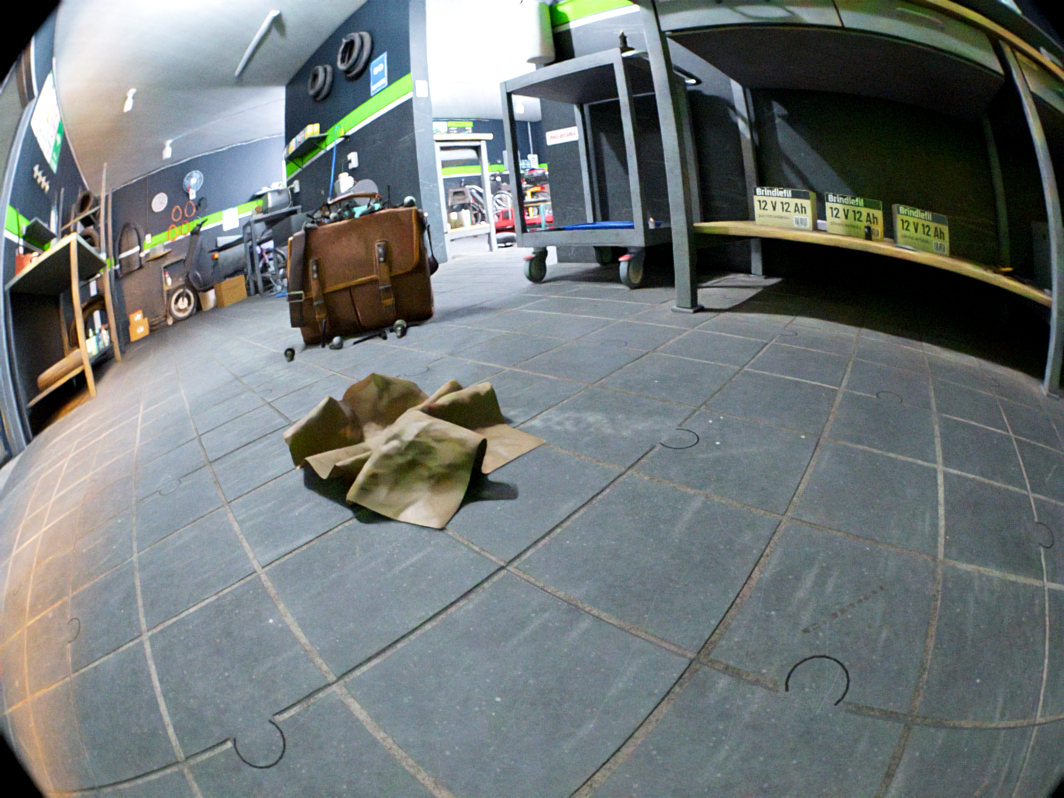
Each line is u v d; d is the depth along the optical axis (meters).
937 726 0.125
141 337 4.105
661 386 0.653
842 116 1.012
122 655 0.205
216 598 0.309
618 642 0.275
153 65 1.309
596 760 0.193
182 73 1.798
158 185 3.844
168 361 1.549
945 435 0.417
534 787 0.179
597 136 1.687
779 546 0.330
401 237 1.133
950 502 0.310
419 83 2.262
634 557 0.350
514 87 1.294
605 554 0.358
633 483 0.444
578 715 0.225
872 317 0.935
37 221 0.781
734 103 1.260
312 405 0.736
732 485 0.418
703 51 0.840
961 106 0.521
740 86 1.150
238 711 0.203
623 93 1.077
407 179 2.578
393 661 0.268
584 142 1.666
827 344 0.764
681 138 0.880
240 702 0.211
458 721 0.224
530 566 0.354
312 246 1.097
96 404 1.153
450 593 0.331
